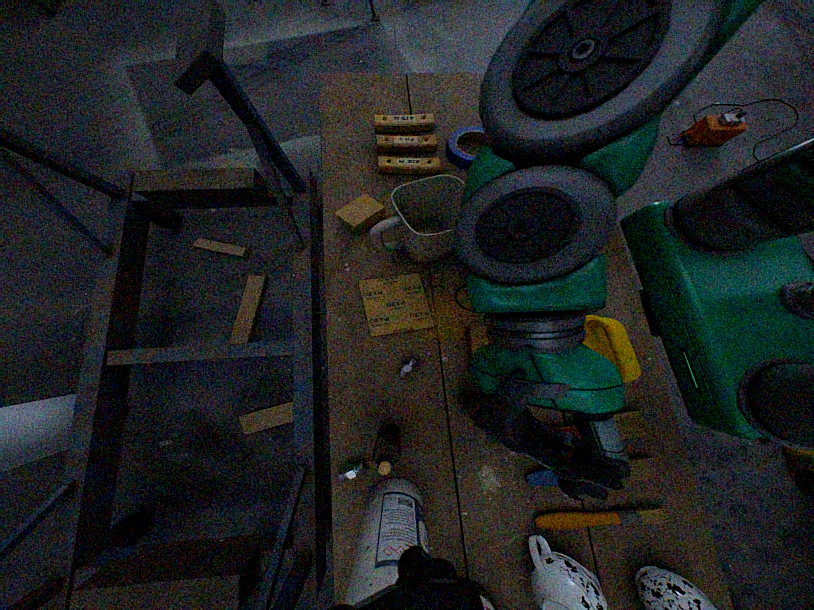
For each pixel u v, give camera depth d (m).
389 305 0.404
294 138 1.423
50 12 1.533
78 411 0.847
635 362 0.319
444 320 0.405
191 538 1.005
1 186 1.296
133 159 1.357
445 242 0.340
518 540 0.345
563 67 0.081
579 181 0.092
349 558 0.334
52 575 0.751
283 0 1.647
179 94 1.459
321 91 0.496
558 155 0.096
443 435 0.370
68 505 0.790
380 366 0.388
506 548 0.342
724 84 1.630
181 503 1.029
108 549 0.834
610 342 0.333
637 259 0.460
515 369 0.129
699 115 1.567
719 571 0.345
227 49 1.542
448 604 0.093
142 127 1.402
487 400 0.111
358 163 0.464
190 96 1.458
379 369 0.387
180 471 1.053
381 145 0.449
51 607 0.735
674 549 0.349
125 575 0.713
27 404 0.882
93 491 0.826
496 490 0.357
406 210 0.373
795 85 1.650
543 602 0.283
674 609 0.289
